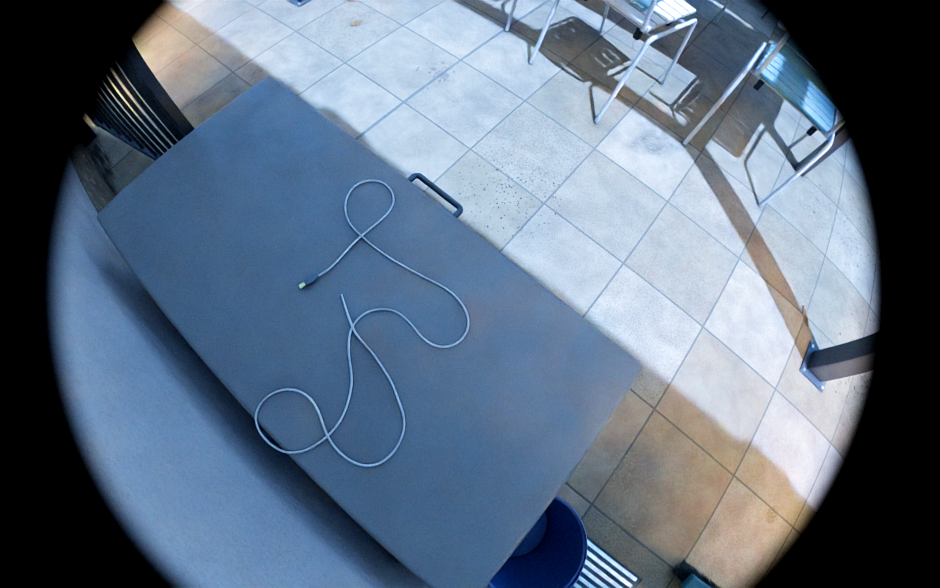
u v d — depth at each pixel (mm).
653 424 1228
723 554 1092
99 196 1123
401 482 609
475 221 1435
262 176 782
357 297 709
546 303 730
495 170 1519
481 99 1642
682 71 1830
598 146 1600
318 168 797
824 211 1607
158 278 692
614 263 1417
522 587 893
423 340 690
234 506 485
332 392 649
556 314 724
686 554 1091
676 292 1396
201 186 765
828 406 1283
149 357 636
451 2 1873
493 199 1473
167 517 356
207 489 467
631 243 1452
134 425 442
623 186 1539
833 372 1219
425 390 661
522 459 634
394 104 1600
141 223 728
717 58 1909
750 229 1523
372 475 610
